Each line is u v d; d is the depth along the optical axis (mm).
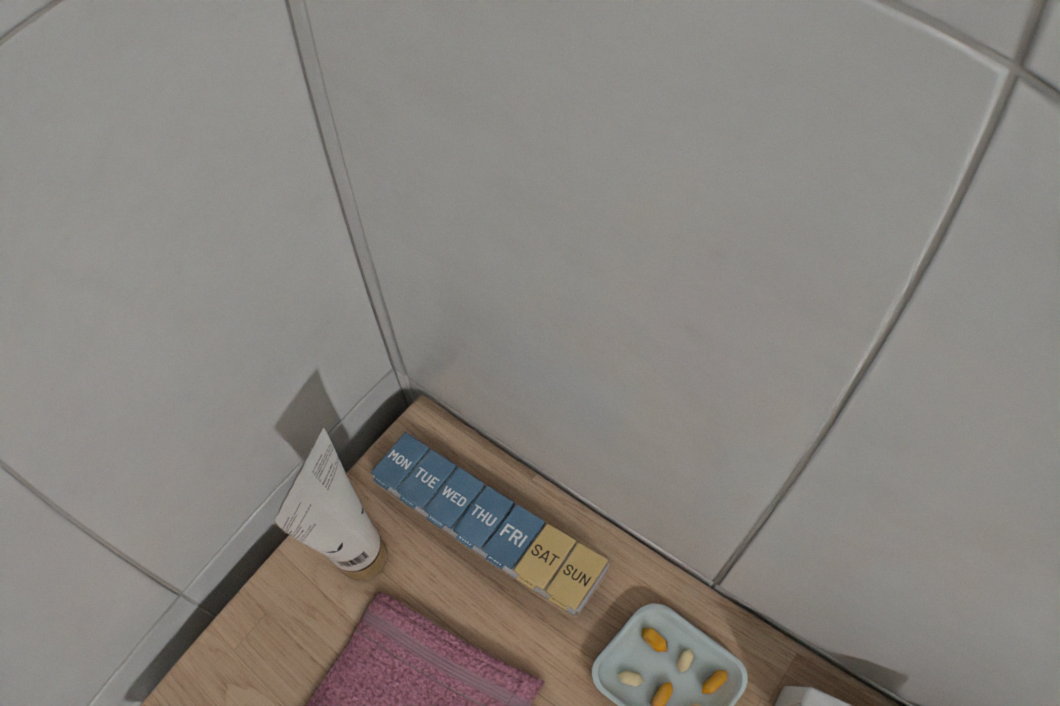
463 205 316
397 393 581
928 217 163
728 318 254
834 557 322
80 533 327
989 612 259
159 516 387
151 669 443
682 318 273
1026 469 193
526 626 437
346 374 501
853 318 210
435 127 284
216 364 375
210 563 461
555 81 221
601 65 203
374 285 457
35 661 319
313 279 415
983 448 203
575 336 337
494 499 462
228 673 412
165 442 365
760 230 212
